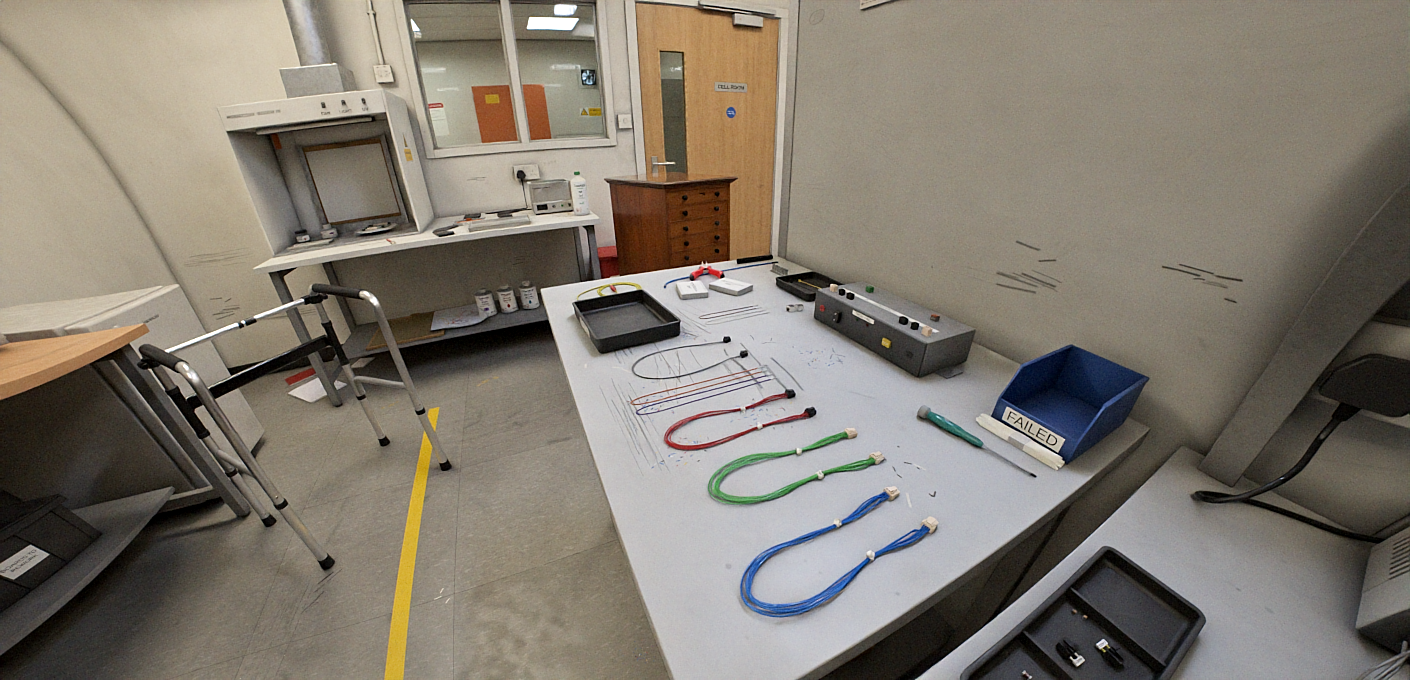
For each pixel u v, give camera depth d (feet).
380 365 7.842
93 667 2.827
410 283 8.150
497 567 4.049
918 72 2.263
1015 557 2.120
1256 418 1.174
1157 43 1.283
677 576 1.102
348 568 3.912
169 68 5.012
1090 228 1.702
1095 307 1.761
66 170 4.610
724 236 7.027
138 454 3.827
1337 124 0.973
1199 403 1.451
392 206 7.058
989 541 1.168
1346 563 0.973
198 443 3.880
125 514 3.449
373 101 5.342
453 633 3.421
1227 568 0.999
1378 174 0.937
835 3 2.643
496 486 5.051
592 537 4.412
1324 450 1.122
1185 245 1.392
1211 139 1.231
